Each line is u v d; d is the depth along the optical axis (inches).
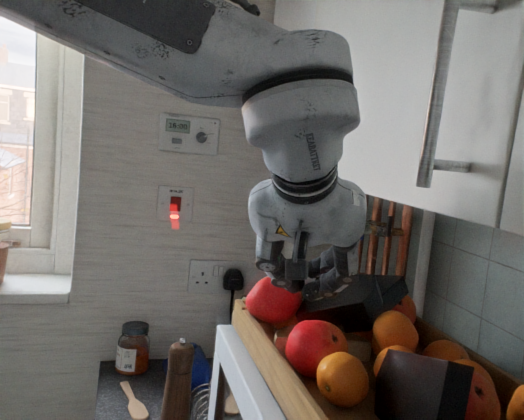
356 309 29.35
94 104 49.58
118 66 15.77
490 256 36.64
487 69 18.05
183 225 53.07
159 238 52.65
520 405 23.48
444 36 17.54
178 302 54.00
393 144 23.55
